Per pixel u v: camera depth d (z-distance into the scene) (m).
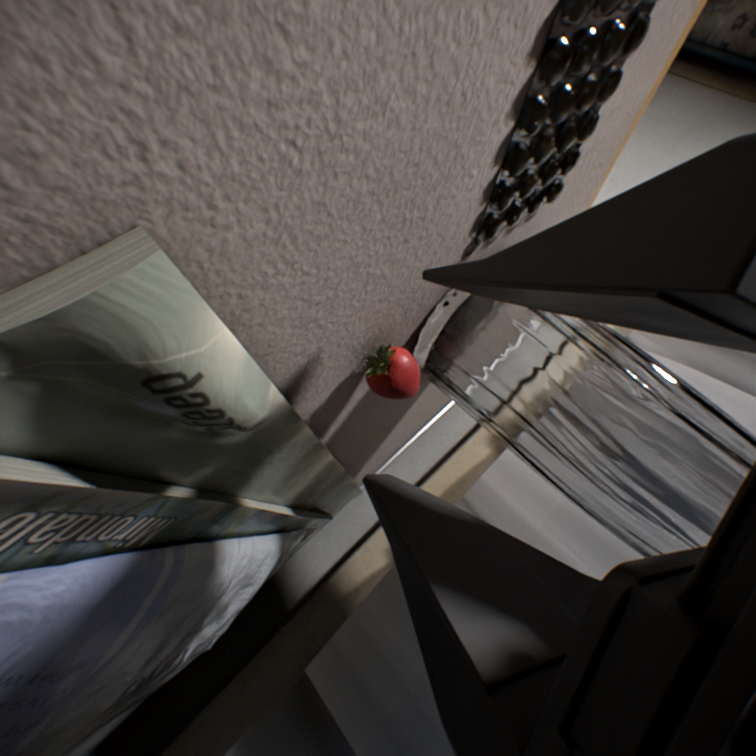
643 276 0.058
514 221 0.158
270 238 0.081
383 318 0.143
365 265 0.112
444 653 0.085
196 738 0.268
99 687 0.127
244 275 0.083
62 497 0.078
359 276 0.113
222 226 0.072
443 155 0.103
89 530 0.093
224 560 0.154
